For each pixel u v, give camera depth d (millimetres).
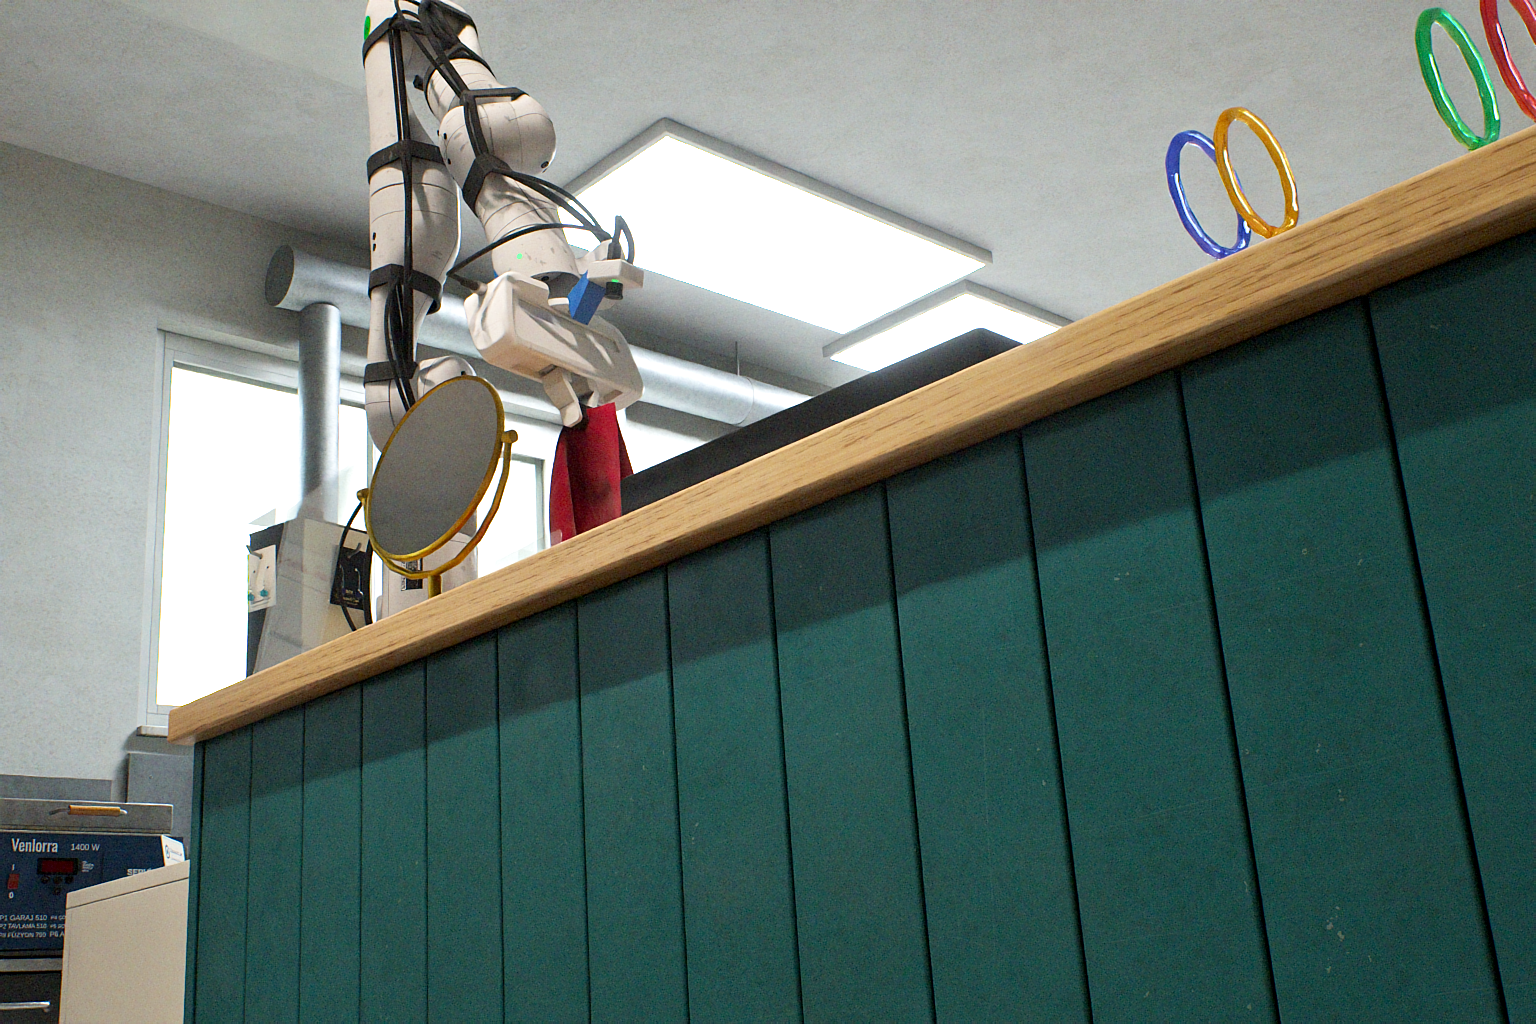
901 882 837
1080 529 788
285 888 1323
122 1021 1654
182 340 3953
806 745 904
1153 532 757
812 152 4000
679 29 3472
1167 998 713
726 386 4877
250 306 4036
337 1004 1234
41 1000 2792
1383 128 4074
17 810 2934
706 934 940
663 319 4877
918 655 853
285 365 4131
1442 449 660
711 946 935
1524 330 643
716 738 961
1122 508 772
